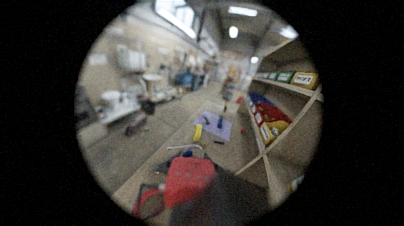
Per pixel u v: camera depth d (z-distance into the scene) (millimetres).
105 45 936
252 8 1137
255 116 492
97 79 1048
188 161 175
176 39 2404
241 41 6326
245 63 7127
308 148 182
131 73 1618
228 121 866
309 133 169
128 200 210
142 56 1463
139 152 1133
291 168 210
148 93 2290
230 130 740
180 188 94
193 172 137
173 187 101
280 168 209
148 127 1553
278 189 151
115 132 1266
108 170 767
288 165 221
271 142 277
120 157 967
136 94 1934
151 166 352
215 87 6403
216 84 7721
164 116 2038
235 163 466
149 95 2197
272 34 4362
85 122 795
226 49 7124
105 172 732
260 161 283
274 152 243
